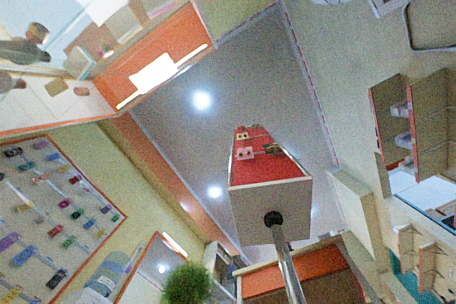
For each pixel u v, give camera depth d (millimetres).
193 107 2911
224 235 4055
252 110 2936
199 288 615
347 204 3204
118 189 2210
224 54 2581
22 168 1326
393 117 1329
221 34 2315
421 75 1046
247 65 2646
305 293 658
